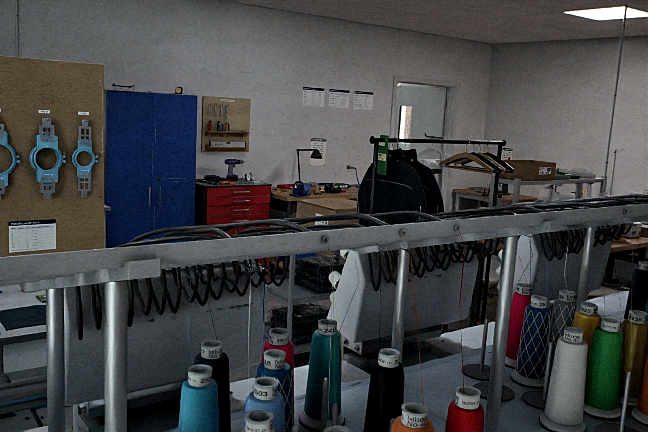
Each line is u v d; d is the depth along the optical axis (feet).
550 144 26.009
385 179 12.553
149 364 2.738
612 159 23.949
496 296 18.022
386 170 12.519
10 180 9.878
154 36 19.178
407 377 3.096
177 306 2.644
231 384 3.230
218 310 2.863
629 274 23.660
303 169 23.163
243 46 20.959
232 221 19.826
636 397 2.923
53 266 1.292
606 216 2.498
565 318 3.179
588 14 18.946
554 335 3.214
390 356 2.231
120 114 17.584
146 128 18.078
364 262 3.392
